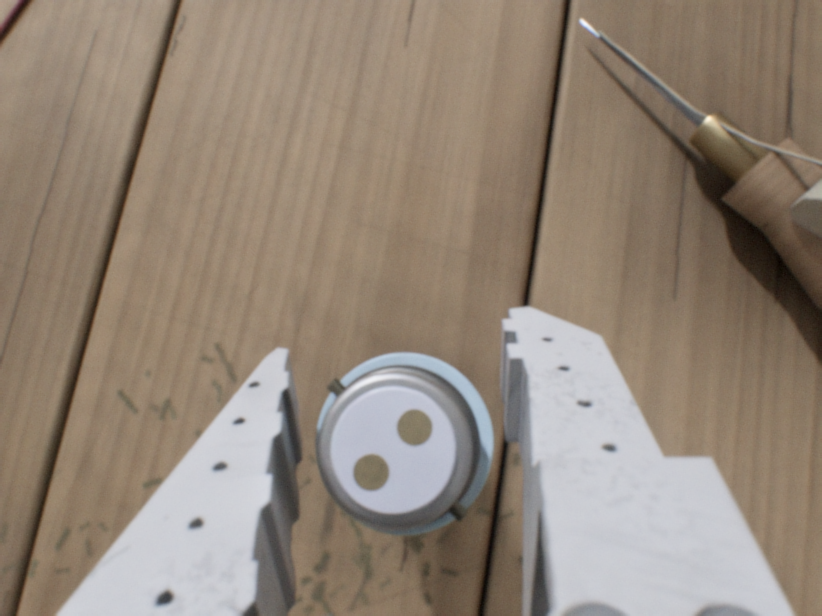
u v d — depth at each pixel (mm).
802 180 157
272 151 192
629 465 57
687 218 182
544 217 184
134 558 64
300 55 198
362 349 179
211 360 179
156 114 196
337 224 186
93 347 182
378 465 80
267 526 72
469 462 80
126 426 177
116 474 175
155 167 192
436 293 181
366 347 179
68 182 192
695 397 172
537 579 64
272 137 193
